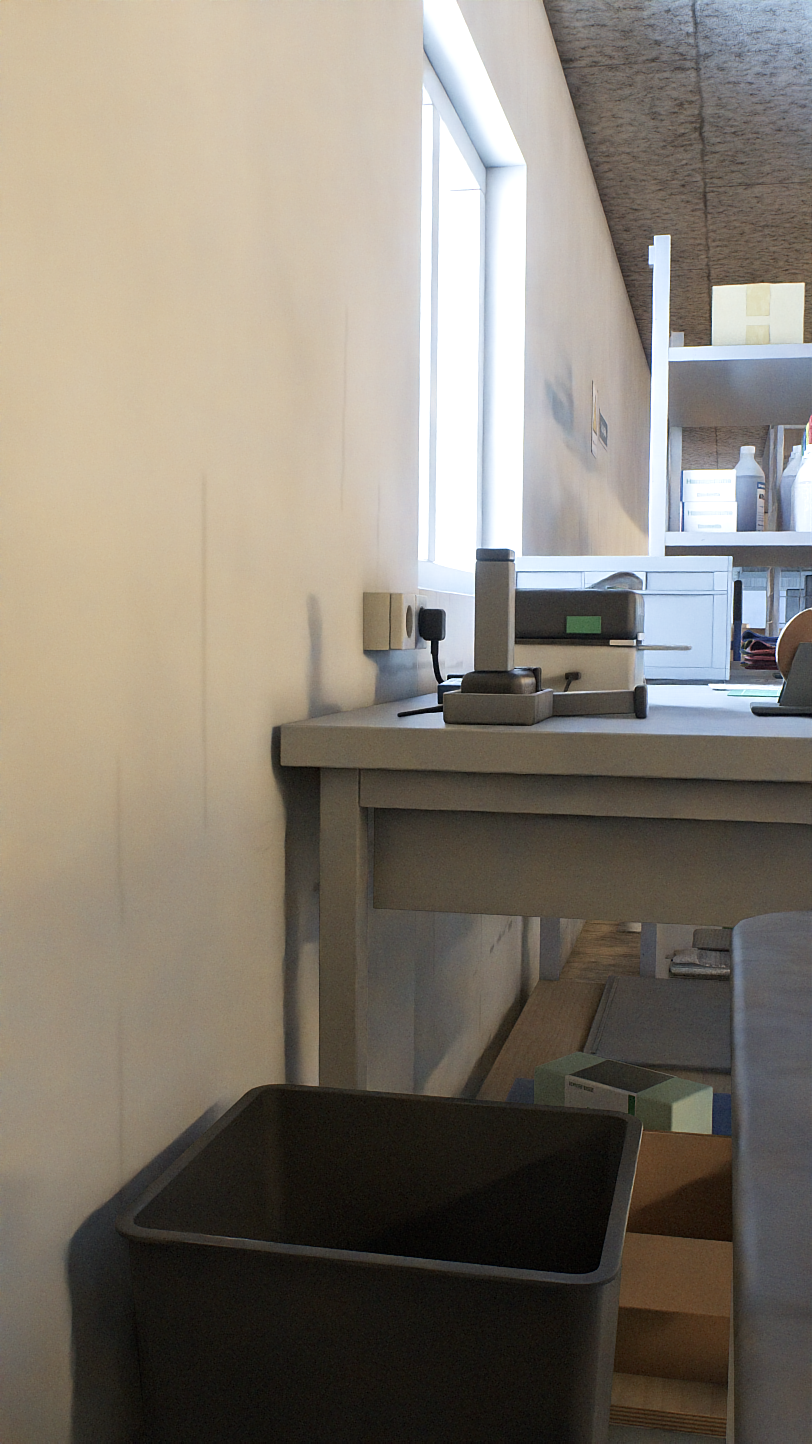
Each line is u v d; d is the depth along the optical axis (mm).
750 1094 374
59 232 881
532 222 2955
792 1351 239
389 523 1766
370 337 1651
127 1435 1028
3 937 835
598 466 4580
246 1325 890
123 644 993
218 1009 1200
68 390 900
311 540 1436
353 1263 860
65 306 892
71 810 919
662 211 4573
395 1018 1865
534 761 1266
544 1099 2113
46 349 869
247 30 1209
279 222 1309
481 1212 1148
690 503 3082
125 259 979
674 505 4006
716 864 1324
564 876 1356
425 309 2387
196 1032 1150
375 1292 868
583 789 1288
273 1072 1354
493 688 1338
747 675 3026
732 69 3400
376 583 1708
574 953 4068
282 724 1357
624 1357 1417
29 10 835
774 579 4030
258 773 1290
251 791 1272
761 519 3513
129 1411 1031
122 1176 1011
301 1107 1180
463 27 2197
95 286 934
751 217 4624
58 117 875
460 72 2377
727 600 2360
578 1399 851
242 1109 1130
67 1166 924
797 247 4978
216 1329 895
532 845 1361
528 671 1413
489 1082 2342
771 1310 253
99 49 929
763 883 1316
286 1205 1184
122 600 989
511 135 2681
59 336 886
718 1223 1685
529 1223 1140
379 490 1711
